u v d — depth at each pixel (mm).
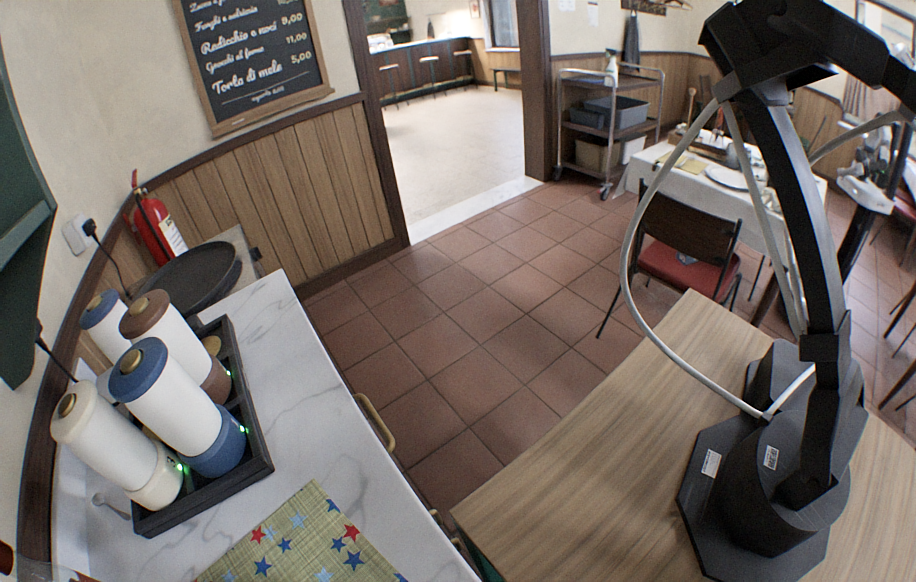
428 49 6034
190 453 298
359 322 1889
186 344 354
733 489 236
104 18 745
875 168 701
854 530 171
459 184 3023
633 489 300
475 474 1210
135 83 1002
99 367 569
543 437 362
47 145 521
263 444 368
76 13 634
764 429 236
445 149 3783
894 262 1548
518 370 1535
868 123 113
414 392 1517
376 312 1931
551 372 1503
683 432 332
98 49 803
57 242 529
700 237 918
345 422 404
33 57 402
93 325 326
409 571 272
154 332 313
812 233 153
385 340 1767
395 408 1466
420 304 1935
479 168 3249
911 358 967
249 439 358
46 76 495
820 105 2228
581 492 310
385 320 1875
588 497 304
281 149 1596
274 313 573
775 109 154
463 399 1461
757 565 198
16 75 332
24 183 212
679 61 3276
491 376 1530
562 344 1606
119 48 870
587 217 2399
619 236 2188
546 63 2248
